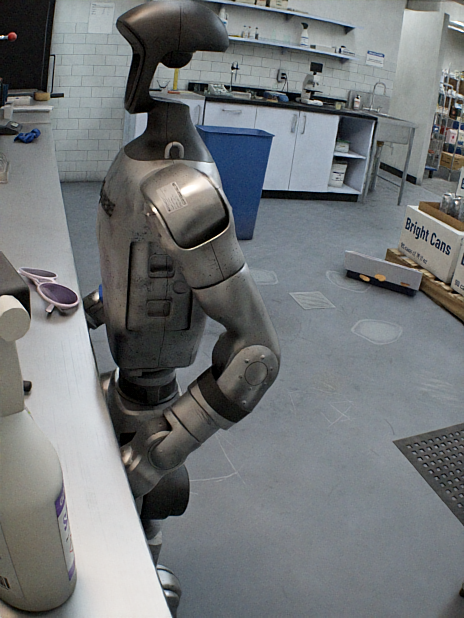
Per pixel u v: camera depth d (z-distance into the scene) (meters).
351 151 5.204
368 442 1.945
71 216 3.840
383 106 5.419
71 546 0.329
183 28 0.544
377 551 1.464
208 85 4.554
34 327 0.671
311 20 4.741
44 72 3.562
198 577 1.327
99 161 4.736
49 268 0.839
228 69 4.733
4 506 0.263
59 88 4.279
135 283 0.631
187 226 0.529
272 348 0.607
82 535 0.393
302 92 4.890
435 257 3.282
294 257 3.596
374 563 1.420
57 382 0.574
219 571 1.355
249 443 1.875
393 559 1.435
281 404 2.109
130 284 0.634
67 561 0.319
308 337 2.628
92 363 0.618
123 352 0.694
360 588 1.332
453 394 2.299
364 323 2.840
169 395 0.797
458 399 2.266
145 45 0.542
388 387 2.302
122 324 0.661
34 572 0.294
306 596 1.300
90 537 0.393
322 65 4.671
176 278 0.641
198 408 0.593
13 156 1.568
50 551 0.296
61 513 0.300
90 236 3.508
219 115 4.307
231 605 1.253
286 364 2.382
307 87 4.838
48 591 0.309
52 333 0.664
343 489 1.706
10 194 1.189
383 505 1.647
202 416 0.592
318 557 1.433
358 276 3.362
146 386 0.768
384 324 2.859
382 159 7.294
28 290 0.211
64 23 4.006
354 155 4.990
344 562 1.420
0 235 0.946
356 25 4.908
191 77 4.655
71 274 0.828
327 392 2.220
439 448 1.932
